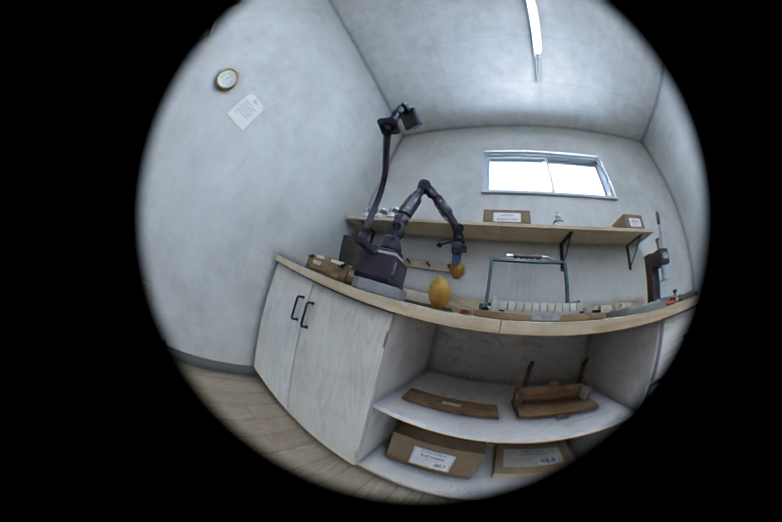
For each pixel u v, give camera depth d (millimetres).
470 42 981
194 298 302
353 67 1184
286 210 885
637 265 591
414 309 449
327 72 959
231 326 466
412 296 887
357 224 1409
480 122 1715
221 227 506
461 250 844
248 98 509
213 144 406
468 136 1726
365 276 665
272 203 793
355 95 1294
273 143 744
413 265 1185
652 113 543
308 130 956
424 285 1105
